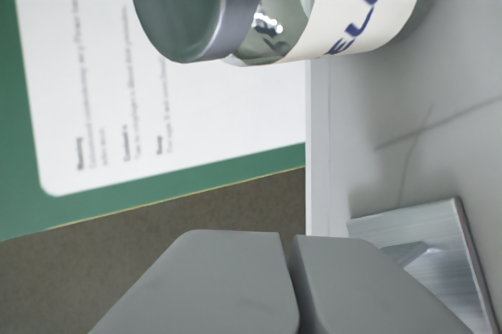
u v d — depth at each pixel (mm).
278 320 97
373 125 328
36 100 408
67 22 411
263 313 98
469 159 288
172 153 466
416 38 298
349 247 118
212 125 481
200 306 98
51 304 770
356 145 339
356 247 118
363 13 264
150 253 831
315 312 101
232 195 884
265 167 513
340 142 348
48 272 760
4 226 409
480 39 273
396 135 318
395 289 107
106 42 427
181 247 112
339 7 254
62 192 426
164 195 468
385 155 325
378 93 321
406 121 311
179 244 113
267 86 502
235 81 486
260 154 509
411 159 313
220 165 490
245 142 499
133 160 450
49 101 412
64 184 426
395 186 324
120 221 798
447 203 295
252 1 235
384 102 320
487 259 291
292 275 121
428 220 305
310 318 104
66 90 417
